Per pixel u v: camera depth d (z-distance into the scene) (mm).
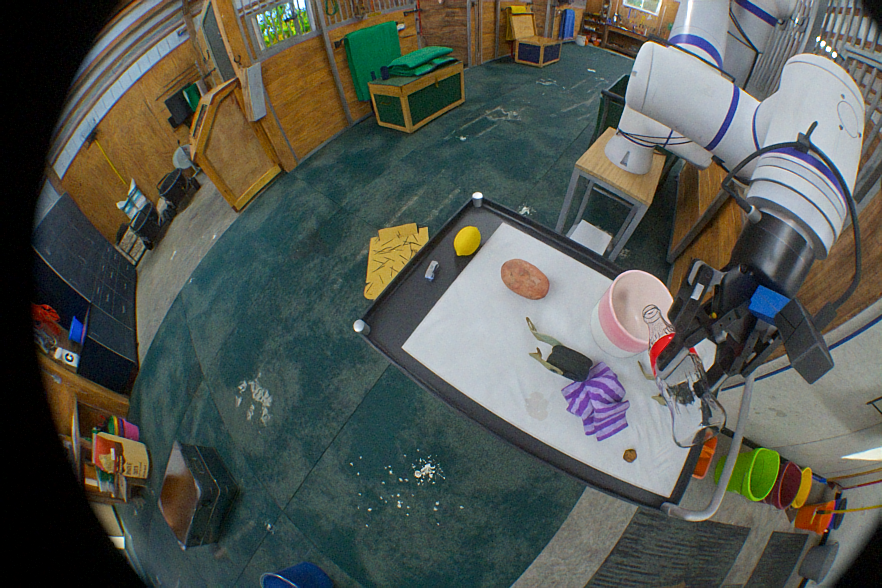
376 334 495
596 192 1956
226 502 611
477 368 468
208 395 1010
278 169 2091
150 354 1006
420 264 580
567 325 512
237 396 1062
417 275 566
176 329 1204
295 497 824
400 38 2221
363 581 612
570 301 539
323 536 731
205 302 1372
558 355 421
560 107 2781
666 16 4053
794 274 103
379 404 1163
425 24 3317
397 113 2199
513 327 509
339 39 1655
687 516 242
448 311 524
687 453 361
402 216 1785
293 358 1243
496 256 593
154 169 1687
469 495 953
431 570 712
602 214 1832
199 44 1028
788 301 97
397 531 822
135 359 870
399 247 1631
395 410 1154
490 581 689
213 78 1640
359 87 2202
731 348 176
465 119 2525
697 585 440
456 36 3341
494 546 808
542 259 591
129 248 1331
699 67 166
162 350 1070
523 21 3397
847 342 229
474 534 843
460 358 477
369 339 484
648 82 203
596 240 1385
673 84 187
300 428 1043
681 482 327
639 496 330
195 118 1802
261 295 1439
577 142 2341
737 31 234
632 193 774
